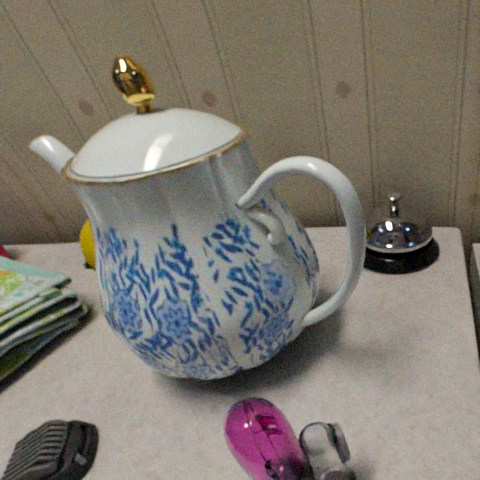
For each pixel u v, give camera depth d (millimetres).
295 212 403
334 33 274
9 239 409
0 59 277
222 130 174
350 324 297
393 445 228
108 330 292
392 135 342
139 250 170
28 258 374
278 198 222
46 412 235
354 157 358
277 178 168
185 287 182
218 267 186
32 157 337
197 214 171
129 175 150
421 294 322
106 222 162
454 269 348
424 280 336
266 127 331
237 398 248
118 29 265
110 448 219
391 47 283
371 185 381
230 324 200
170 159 154
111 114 311
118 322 192
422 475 215
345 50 284
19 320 246
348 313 305
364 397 251
